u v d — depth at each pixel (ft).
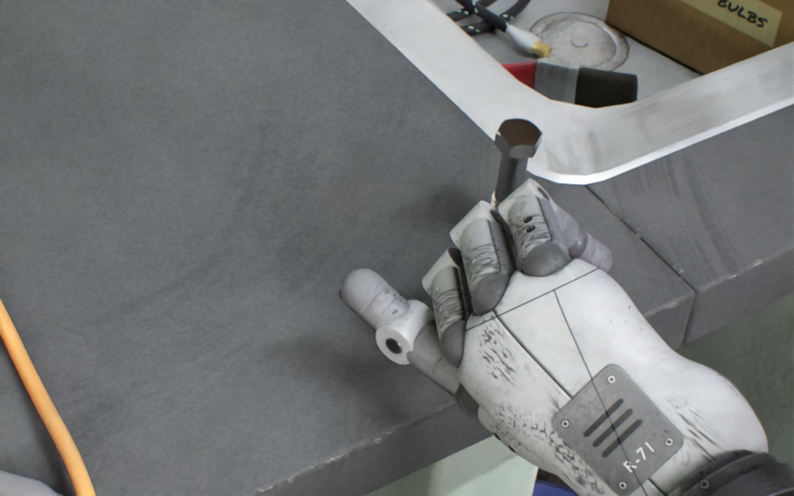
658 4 4.015
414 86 3.069
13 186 2.837
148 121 2.962
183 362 2.612
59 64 3.047
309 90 3.042
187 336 2.647
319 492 2.545
